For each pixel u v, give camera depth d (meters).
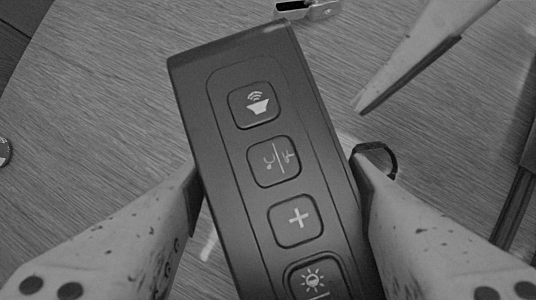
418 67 0.074
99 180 0.429
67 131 0.444
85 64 0.454
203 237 0.405
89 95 0.447
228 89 0.112
